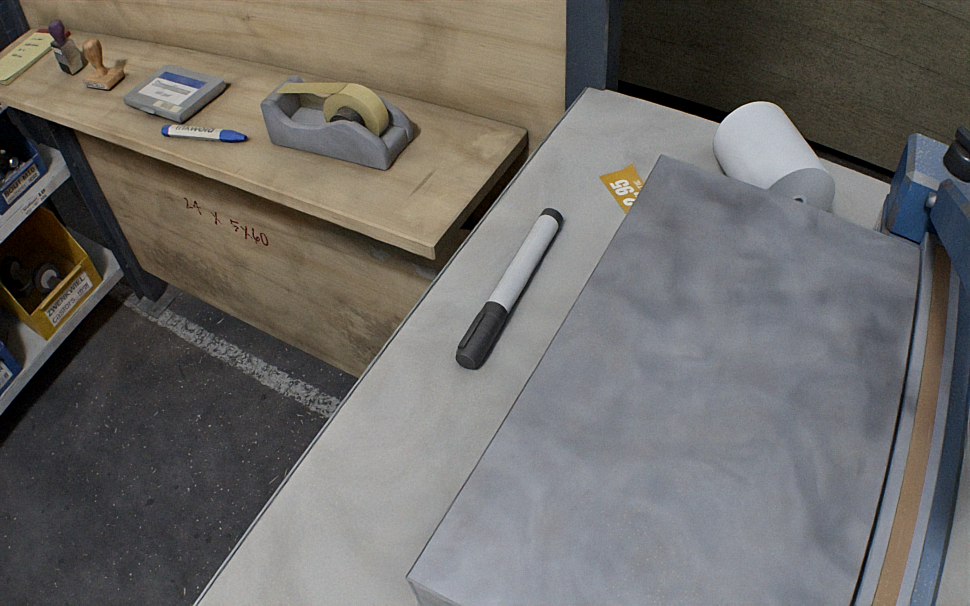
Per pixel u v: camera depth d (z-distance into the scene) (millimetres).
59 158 1399
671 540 299
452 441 425
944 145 415
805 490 308
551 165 576
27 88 917
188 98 800
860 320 367
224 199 1173
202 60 891
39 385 1577
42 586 1243
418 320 483
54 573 1263
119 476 1414
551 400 349
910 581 272
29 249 1692
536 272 505
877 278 385
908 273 386
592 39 606
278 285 1297
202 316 1689
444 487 406
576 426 339
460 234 924
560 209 543
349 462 419
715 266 397
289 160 730
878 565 279
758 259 399
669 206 429
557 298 489
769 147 483
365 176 705
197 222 1291
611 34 605
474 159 711
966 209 311
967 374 364
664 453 326
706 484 315
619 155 581
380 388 451
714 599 280
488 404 439
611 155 581
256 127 774
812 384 344
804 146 481
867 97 1694
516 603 286
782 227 414
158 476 1413
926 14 1432
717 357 358
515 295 478
